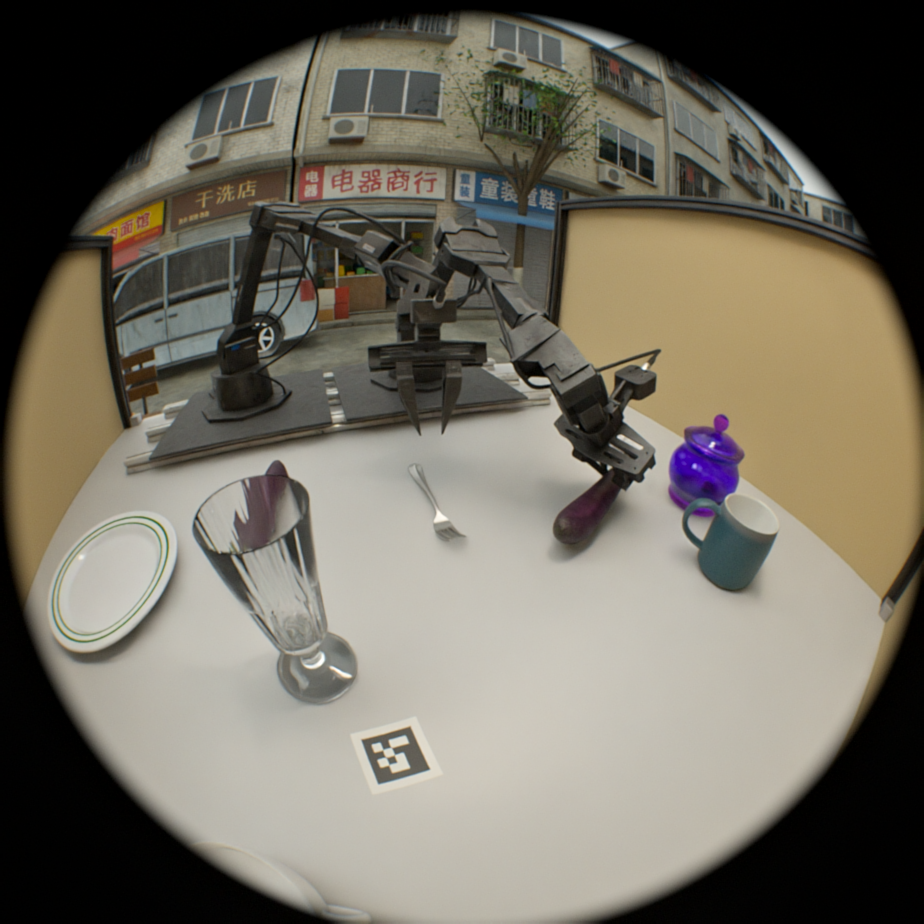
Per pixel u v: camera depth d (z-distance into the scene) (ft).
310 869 0.389
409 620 1.111
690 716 0.778
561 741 0.770
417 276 1.401
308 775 0.632
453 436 2.230
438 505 1.640
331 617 1.089
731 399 1.990
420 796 0.632
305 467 1.855
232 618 1.014
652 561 1.367
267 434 1.942
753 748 0.614
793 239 1.145
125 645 0.777
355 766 0.682
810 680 0.744
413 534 1.468
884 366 0.843
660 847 0.434
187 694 0.728
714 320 1.951
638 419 2.687
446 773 0.693
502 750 0.754
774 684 0.790
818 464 1.432
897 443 0.845
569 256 3.122
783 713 0.678
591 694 0.891
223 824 0.418
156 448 1.736
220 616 1.009
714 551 1.207
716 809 0.481
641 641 1.041
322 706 0.818
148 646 0.815
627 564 1.355
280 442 2.086
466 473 1.879
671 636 1.047
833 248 0.896
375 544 1.403
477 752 0.749
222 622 0.991
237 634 0.965
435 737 0.781
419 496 1.691
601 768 0.687
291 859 0.399
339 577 1.241
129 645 0.785
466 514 1.596
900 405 0.783
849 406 1.156
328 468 1.857
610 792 0.621
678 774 0.623
